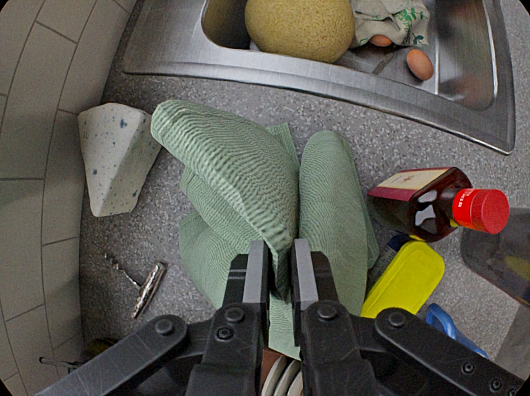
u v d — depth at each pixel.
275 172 0.142
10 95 0.163
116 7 0.265
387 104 0.264
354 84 0.269
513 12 0.227
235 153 0.120
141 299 0.291
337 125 0.275
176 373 0.066
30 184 0.218
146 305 0.299
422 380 0.061
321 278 0.092
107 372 0.051
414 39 0.408
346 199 0.190
